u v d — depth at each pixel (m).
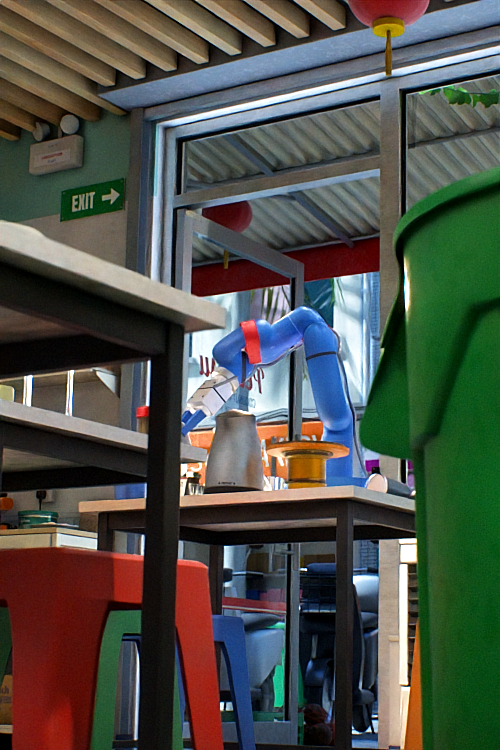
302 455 3.583
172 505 1.745
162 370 1.770
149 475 1.752
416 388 1.556
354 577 10.420
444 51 5.443
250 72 5.777
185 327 1.819
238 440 3.678
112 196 6.239
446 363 1.487
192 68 5.782
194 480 3.789
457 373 1.490
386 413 1.740
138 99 6.066
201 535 4.156
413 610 4.794
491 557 1.415
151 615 1.714
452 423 1.493
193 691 1.891
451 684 1.465
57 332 1.858
